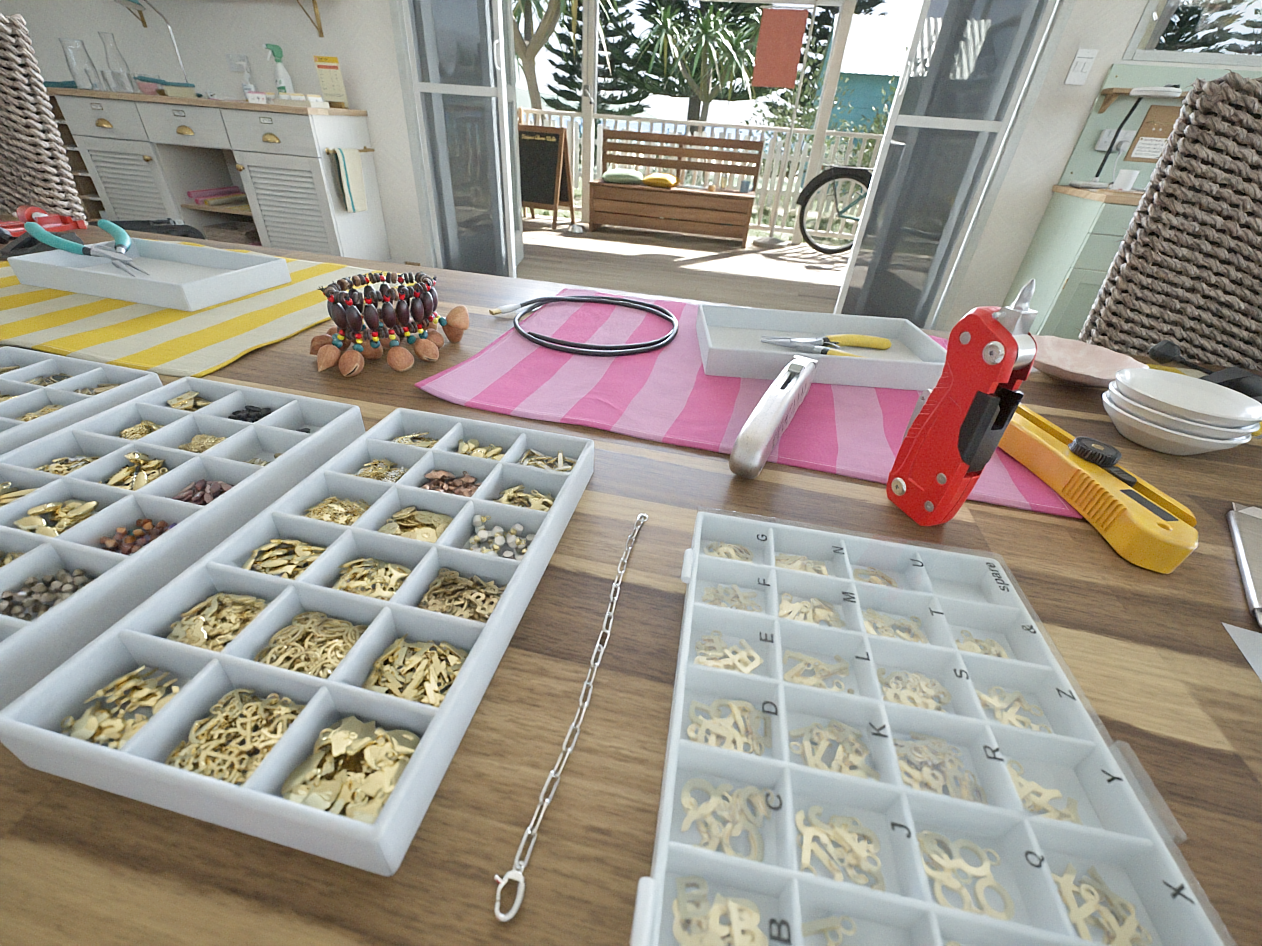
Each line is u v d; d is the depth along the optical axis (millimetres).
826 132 4657
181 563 226
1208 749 192
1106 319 582
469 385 398
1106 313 581
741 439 309
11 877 140
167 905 137
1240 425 348
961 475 265
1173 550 262
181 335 445
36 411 314
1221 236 533
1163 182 531
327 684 169
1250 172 511
